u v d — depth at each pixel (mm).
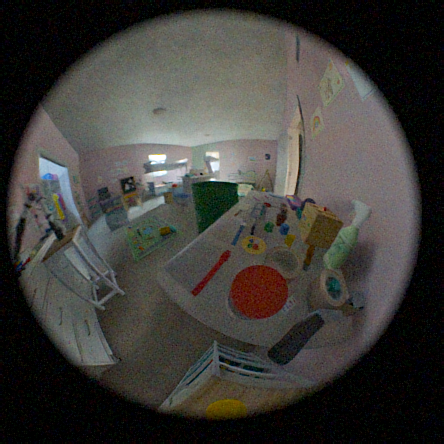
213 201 990
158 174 4515
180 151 5202
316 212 213
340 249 102
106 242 1074
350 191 119
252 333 74
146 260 966
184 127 2571
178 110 1431
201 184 1405
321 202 374
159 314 437
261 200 725
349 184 120
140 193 3919
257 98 906
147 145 3335
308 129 386
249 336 69
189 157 6000
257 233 353
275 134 2584
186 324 406
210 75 426
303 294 112
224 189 931
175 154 4985
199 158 5904
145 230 1544
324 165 307
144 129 1900
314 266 167
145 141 2961
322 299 56
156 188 3444
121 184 1891
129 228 1562
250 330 80
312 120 259
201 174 2986
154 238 1365
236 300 79
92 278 401
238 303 75
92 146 981
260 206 566
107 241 1104
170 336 277
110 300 336
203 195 984
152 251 1114
